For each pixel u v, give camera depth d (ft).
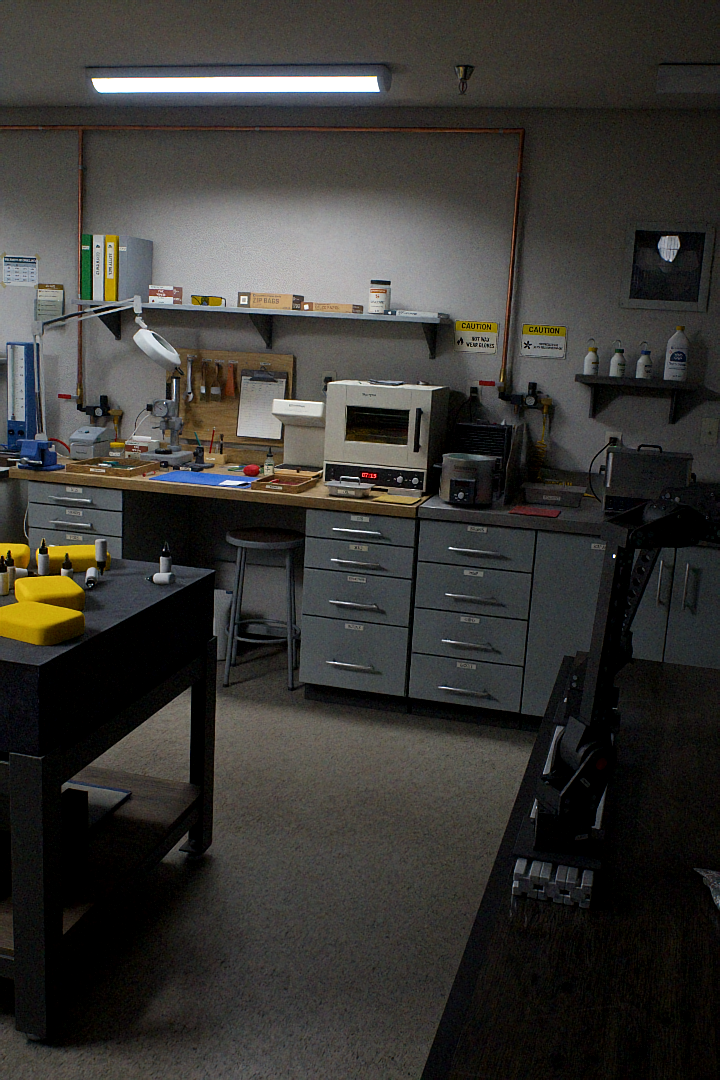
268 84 12.936
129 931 8.869
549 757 6.743
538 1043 4.187
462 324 15.209
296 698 14.651
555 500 13.979
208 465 15.675
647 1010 4.432
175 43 12.039
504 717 13.948
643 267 14.610
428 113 14.793
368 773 12.315
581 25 10.469
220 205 15.805
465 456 13.944
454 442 15.567
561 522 12.887
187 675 9.257
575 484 15.178
